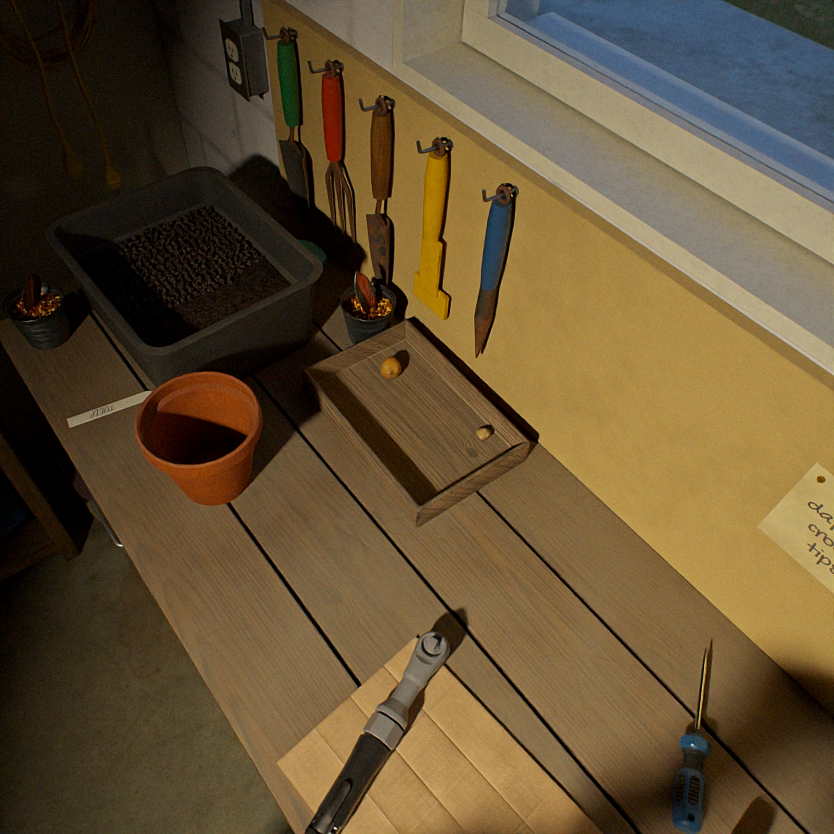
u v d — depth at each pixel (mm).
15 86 1446
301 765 793
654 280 758
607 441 950
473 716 833
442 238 1034
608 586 946
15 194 1582
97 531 1915
